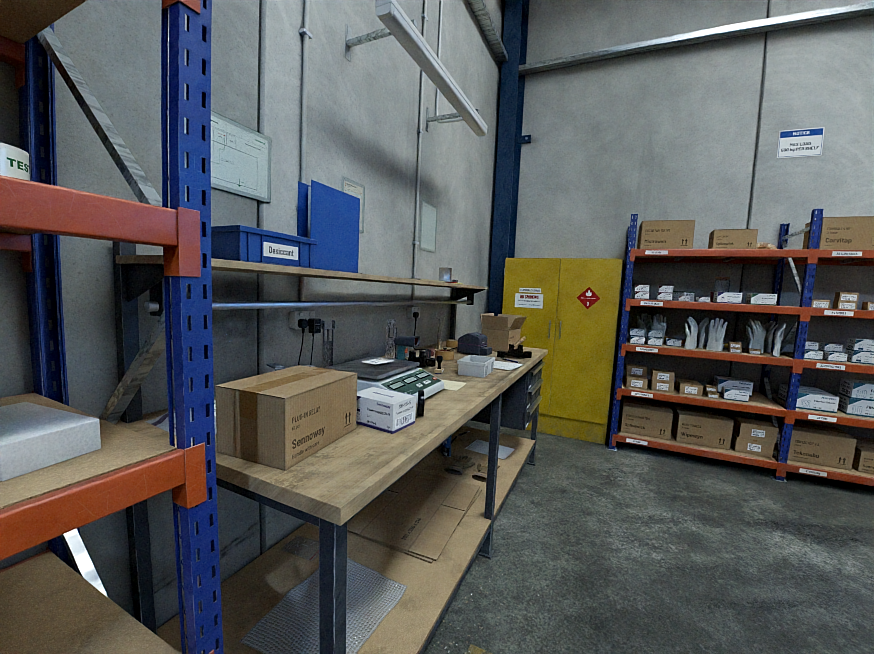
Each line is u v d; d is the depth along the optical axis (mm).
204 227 609
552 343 3456
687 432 3057
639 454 3151
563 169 3788
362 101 1857
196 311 596
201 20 558
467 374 1793
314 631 1170
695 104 3270
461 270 3261
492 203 3892
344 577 741
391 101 2085
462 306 3357
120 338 978
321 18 1561
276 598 1289
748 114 3115
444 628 1426
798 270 3057
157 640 677
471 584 1656
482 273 3787
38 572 813
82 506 476
